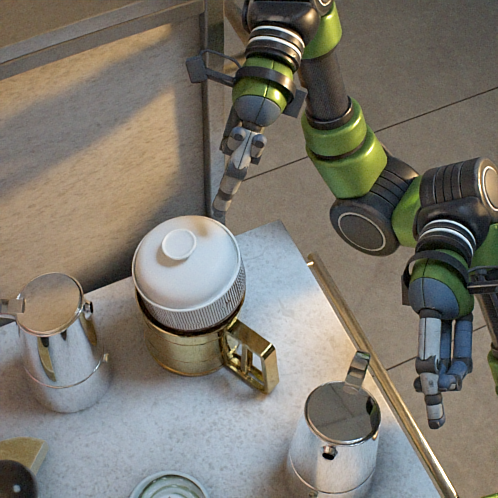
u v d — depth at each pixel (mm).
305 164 2576
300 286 1342
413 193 1258
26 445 1189
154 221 1328
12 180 1137
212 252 1135
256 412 1246
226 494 1190
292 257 1366
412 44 2806
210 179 1282
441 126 2651
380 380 1335
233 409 1248
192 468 1206
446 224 1040
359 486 1132
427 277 1000
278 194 2526
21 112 1057
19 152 1105
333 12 1116
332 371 1278
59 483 1192
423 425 2206
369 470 1118
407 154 2599
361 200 1272
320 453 1058
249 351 1238
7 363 1275
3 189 1142
